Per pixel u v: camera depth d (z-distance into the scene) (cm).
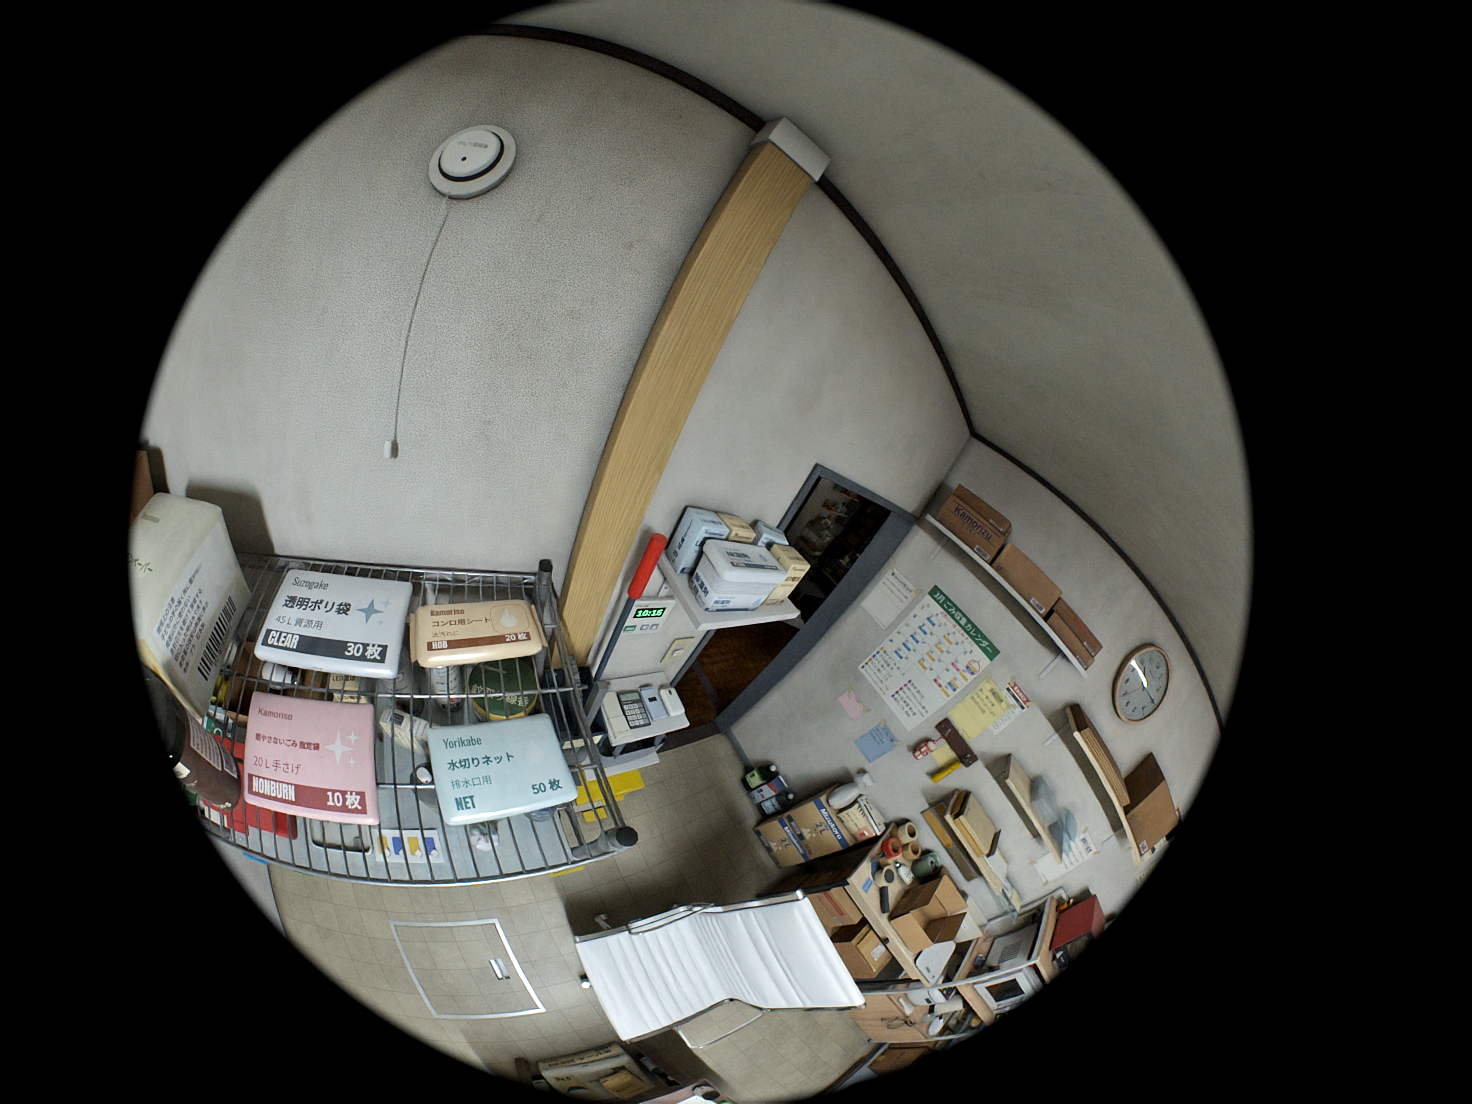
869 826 104.7
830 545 581.6
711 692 238.2
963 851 72.8
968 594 104.3
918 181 17.5
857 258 39.5
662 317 34.8
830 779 142.7
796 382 53.4
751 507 69.9
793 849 128.8
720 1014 43.9
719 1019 40.7
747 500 67.9
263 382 13.0
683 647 95.6
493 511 44.1
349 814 12.3
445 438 34.1
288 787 8.7
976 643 98.7
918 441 85.5
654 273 32.7
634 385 39.0
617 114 14.7
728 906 67.0
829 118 13.6
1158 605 31.3
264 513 20.9
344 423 24.6
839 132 15.5
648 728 82.3
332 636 23.4
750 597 57.0
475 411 34.2
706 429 52.3
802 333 47.0
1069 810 40.5
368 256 14.4
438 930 43.1
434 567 44.1
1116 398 19.2
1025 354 35.6
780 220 28.5
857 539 575.3
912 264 37.8
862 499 531.2
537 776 26.8
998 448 93.2
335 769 14.5
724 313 35.8
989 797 75.2
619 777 117.9
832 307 45.3
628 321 35.9
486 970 36.9
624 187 23.1
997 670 89.1
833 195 29.1
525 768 26.9
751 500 68.5
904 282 44.5
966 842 63.8
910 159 14.3
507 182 17.2
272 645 16.2
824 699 155.5
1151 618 33.7
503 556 49.8
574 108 12.3
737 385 49.2
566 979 48.8
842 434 67.8
